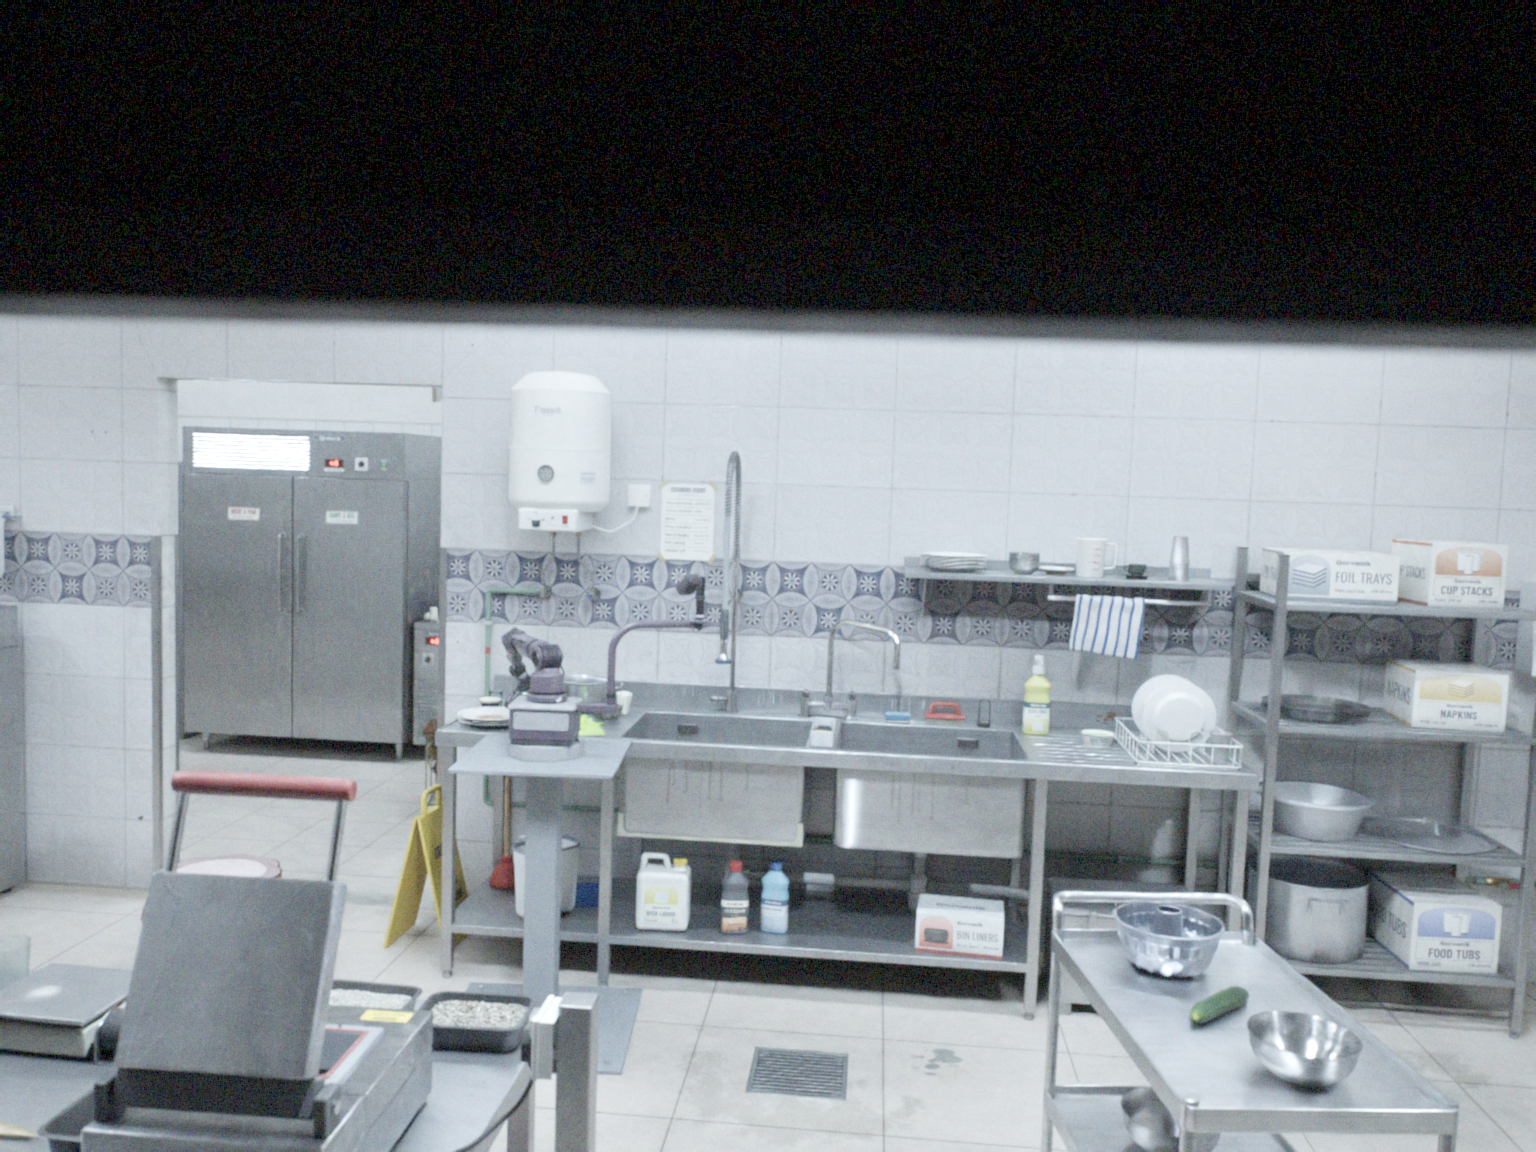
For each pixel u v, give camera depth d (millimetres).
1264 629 4677
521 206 371
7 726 5022
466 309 341
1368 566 4231
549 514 4514
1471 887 4427
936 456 4742
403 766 7474
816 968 4600
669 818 4307
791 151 362
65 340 5034
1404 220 316
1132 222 322
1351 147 348
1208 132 351
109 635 5115
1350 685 4664
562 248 337
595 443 4547
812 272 331
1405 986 4620
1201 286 322
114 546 5083
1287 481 4628
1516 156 344
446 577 4959
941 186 359
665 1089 3656
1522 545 4567
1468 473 4566
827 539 4806
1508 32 342
